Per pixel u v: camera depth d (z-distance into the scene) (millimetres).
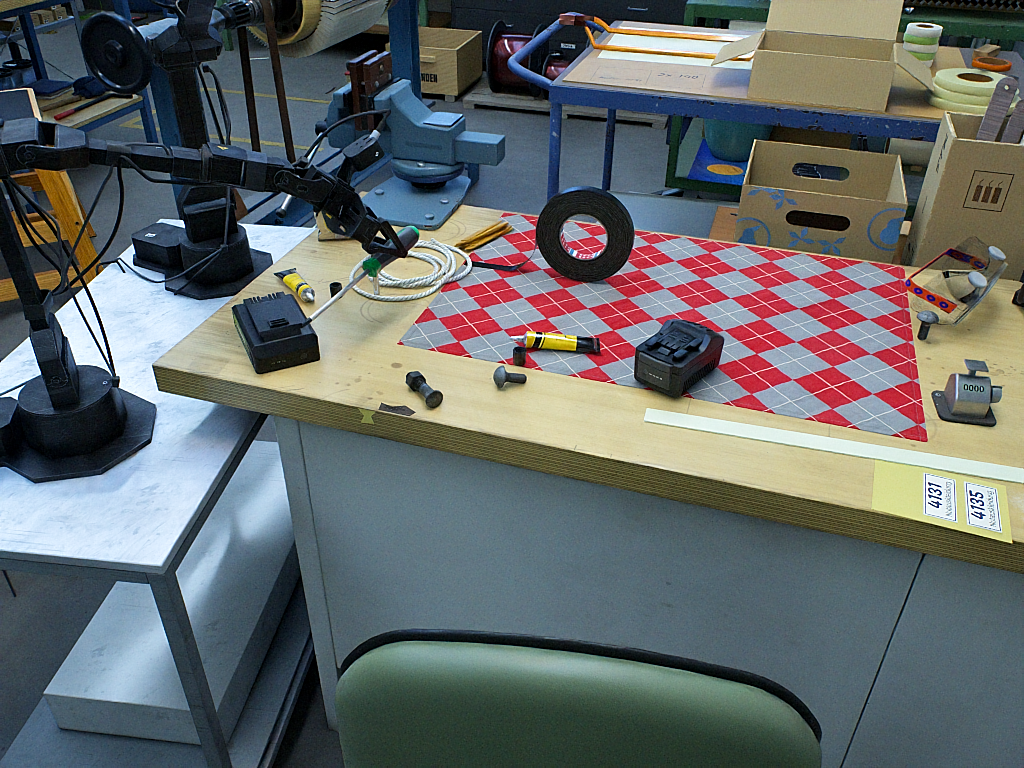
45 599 1976
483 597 1361
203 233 1623
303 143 4536
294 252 1545
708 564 1182
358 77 1673
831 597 1147
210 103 1378
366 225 1197
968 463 1073
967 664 1138
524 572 1302
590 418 1145
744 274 1492
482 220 1669
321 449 1292
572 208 1395
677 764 648
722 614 1224
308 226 3677
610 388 1203
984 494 1027
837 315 1378
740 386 1209
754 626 1218
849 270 1509
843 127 2042
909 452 1090
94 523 1119
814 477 1051
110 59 2273
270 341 1217
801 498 1023
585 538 1226
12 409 1230
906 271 1510
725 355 1276
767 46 2262
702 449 1093
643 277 1478
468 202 3910
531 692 630
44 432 1188
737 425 1132
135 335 1503
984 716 1178
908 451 1091
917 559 1073
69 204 2951
